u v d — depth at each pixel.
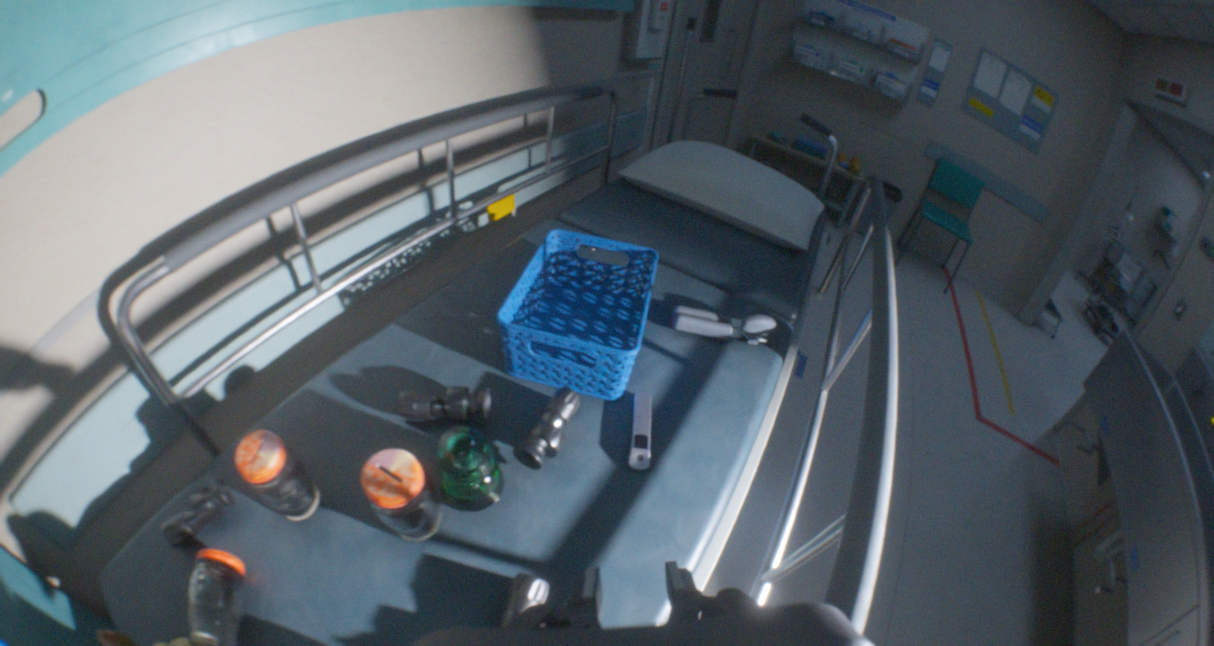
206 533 0.354
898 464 1.442
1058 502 1.244
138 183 0.320
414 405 0.542
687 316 0.753
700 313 0.770
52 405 0.232
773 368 0.734
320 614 0.337
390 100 0.663
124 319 0.300
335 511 0.438
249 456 0.349
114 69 0.199
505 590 0.412
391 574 0.398
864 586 0.199
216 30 0.306
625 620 0.402
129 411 0.369
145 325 0.392
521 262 0.876
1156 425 0.535
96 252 0.284
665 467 0.563
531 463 0.524
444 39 0.690
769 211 1.055
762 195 1.069
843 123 2.863
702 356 0.734
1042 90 1.745
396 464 0.387
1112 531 0.808
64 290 0.242
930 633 0.902
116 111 0.244
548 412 0.568
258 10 0.343
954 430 1.596
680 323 0.750
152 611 0.236
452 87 0.774
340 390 0.576
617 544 0.473
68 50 0.119
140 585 0.251
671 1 1.344
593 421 0.607
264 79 0.435
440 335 0.693
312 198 0.613
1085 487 1.146
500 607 0.396
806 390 1.709
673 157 1.186
